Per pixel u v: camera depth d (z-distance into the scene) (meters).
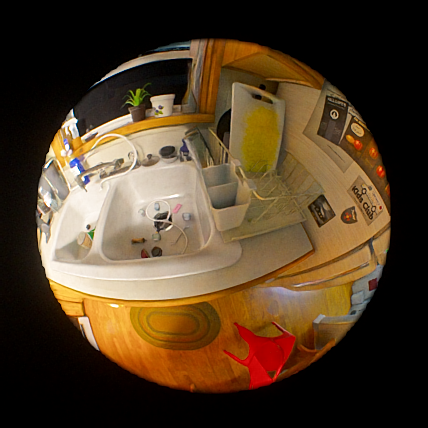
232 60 0.126
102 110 0.234
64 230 0.245
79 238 0.292
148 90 0.277
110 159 0.400
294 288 0.477
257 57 0.082
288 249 0.310
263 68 0.144
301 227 0.362
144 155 0.470
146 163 0.435
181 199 0.590
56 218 0.228
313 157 0.277
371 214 0.104
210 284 0.244
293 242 0.325
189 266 0.252
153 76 0.215
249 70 0.199
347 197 0.186
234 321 0.811
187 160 0.473
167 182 0.517
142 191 0.509
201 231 0.479
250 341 0.487
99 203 0.452
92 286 0.170
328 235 0.269
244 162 0.394
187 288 0.233
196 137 0.477
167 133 0.419
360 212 0.144
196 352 0.576
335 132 0.153
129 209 0.477
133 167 0.419
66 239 0.251
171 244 0.458
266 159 0.403
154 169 0.444
